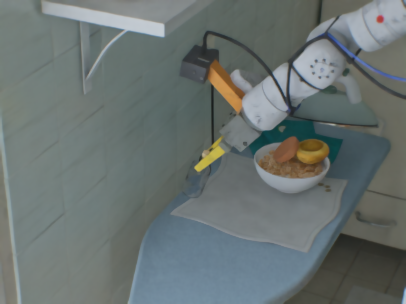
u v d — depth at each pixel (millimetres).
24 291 1569
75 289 1744
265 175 1905
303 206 1908
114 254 1868
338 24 1431
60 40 1490
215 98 2187
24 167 1478
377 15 1354
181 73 1518
